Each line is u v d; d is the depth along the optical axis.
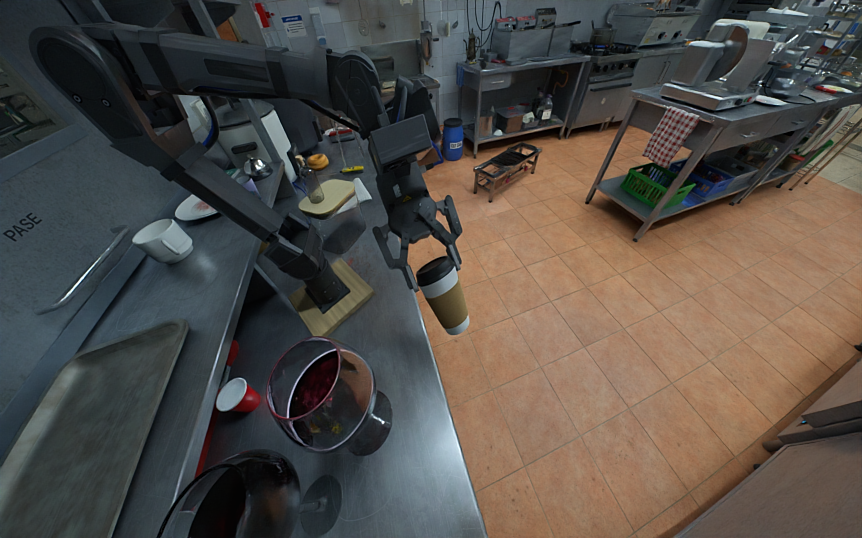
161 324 0.346
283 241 0.367
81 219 0.388
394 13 2.316
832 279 1.497
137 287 0.430
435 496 0.309
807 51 1.271
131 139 0.231
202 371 0.315
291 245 0.376
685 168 1.420
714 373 1.190
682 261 1.696
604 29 2.853
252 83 0.237
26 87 0.347
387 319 0.491
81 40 0.179
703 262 1.676
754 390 1.121
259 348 0.466
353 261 0.610
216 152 0.856
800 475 0.666
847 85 1.488
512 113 2.866
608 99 2.925
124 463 0.248
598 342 1.350
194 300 0.399
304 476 0.331
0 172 0.297
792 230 1.830
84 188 0.402
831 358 1.175
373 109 0.270
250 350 0.465
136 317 0.383
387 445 0.349
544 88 3.253
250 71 0.230
